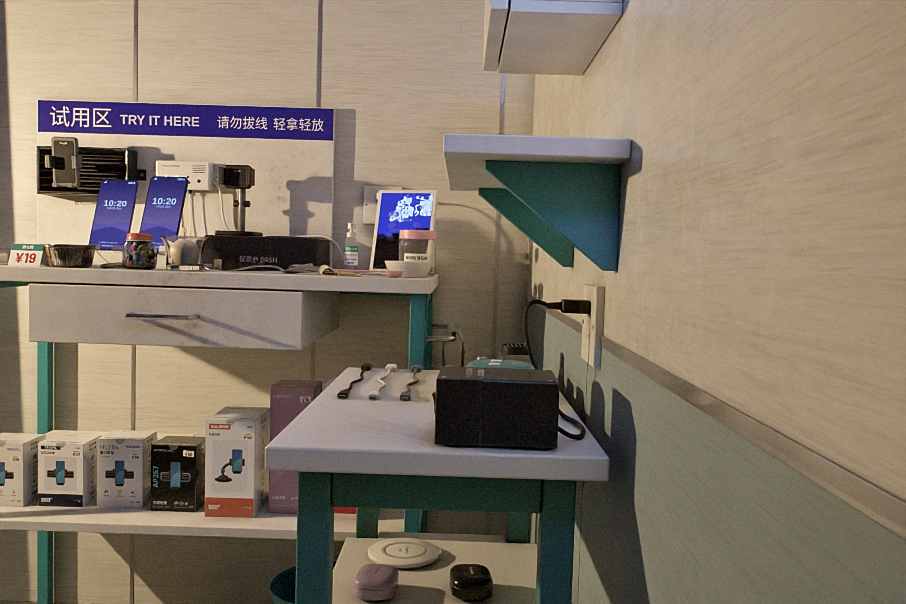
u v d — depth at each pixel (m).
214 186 1.765
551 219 0.761
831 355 0.320
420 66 1.766
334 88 1.770
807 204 0.347
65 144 1.672
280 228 1.769
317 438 0.723
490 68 1.020
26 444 1.483
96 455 1.535
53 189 1.765
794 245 0.359
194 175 1.736
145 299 1.346
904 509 0.261
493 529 1.826
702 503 0.476
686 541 0.506
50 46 1.771
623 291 0.732
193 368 1.811
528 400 0.698
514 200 1.058
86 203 1.770
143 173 1.761
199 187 1.738
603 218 0.760
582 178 0.758
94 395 1.817
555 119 1.328
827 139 0.330
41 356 1.772
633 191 0.702
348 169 1.781
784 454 0.358
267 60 1.768
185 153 1.762
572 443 0.735
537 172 0.758
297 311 1.344
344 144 1.777
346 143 1.777
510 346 1.119
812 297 0.339
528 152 0.716
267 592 1.840
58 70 1.774
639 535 0.634
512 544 1.140
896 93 0.278
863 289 0.296
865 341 0.294
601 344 0.825
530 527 1.524
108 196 1.557
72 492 1.485
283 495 1.485
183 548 1.836
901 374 0.269
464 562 1.067
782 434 0.363
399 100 1.771
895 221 0.276
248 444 1.449
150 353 1.810
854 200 0.305
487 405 0.700
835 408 0.315
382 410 0.863
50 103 1.758
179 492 1.476
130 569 1.839
